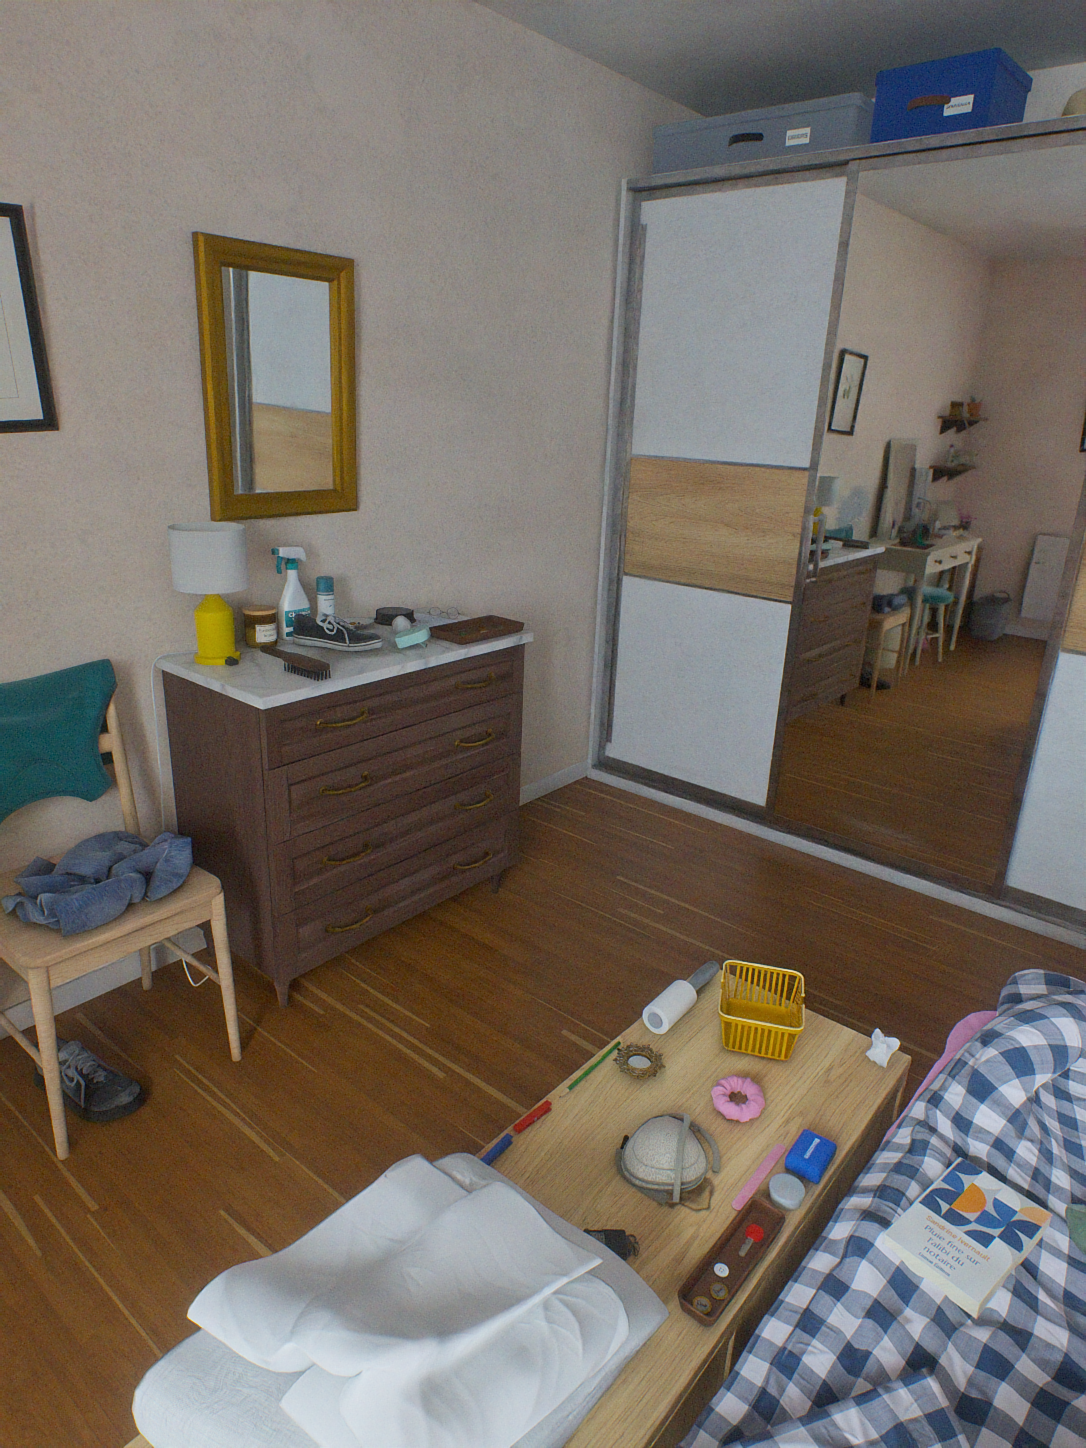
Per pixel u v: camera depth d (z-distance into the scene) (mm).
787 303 2894
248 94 2090
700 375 3140
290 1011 2302
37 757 2001
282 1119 1959
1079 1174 1156
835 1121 1399
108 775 2123
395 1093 2045
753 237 2916
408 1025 2268
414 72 2410
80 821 2194
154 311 2045
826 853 3186
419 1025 2269
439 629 2545
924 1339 929
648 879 3014
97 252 1927
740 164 2841
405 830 2430
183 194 2033
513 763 2720
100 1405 1397
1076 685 2612
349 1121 1961
